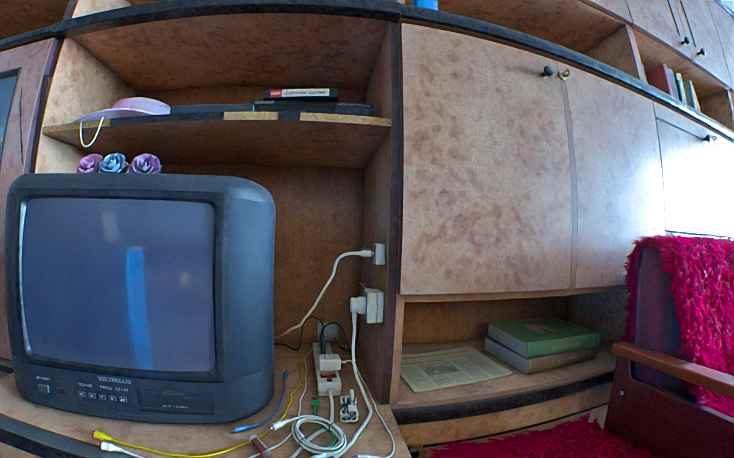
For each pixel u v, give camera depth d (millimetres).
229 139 672
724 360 378
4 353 459
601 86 619
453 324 978
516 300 1003
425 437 555
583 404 599
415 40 566
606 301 841
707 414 288
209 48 691
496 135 579
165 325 436
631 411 450
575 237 597
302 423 489
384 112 648
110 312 409
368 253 613
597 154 610
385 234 610
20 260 364
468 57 577
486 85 580
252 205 496
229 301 469
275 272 925
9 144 470
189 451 367
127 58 674
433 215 562
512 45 603
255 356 498
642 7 664
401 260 555
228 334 466
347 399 570
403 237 556
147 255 430
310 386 640
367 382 672
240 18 583
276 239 927
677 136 657
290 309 928
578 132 604
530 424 581
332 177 946
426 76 566
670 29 681
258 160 876
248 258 491
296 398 580
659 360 403
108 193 412
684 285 408
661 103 663
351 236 949
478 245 570
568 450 424
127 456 319
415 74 564
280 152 791
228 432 434
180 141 669
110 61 670
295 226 933
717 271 452
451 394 601
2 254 466
